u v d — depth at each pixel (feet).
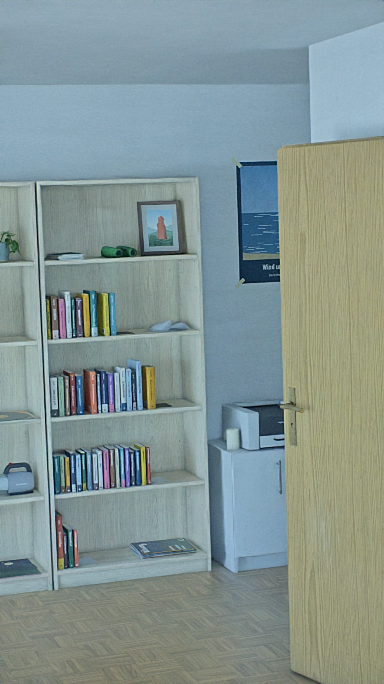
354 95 16.454
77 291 21.999
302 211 16.146
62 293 21.161
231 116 22.718
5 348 21.696
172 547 22.150
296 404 16.555
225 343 23.022
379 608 15.566
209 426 23.054
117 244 22.150
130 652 18.087
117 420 22.401
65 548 21.354
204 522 22.055
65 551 21.358
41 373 20.873
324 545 16.323
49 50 17.256
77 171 21.948
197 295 21.667
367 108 16.142
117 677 17.126
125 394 21.440
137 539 22.687
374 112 15.975
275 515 21.951
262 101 22.873
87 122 21.933
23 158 21.646
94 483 21.389
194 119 22.513
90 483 21.372
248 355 23.176
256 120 22.867
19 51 17.256
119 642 18.526
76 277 21.975
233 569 21.915
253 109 22.833
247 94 22.777
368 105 16.112
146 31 15.766
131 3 13.640
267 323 23.240
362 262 15.316
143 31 15.758
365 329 15.368
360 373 15.504
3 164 21.551
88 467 21.340
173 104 22.374
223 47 17.548
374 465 15.432
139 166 22.276
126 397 21.475
